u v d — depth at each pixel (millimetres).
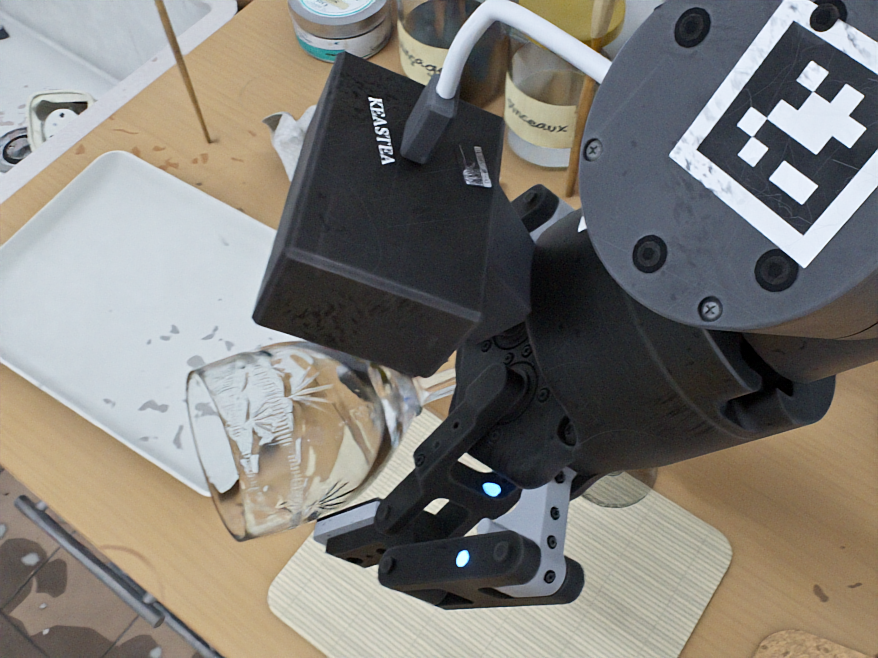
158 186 759
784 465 625
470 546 229
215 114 812
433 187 199
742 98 131
